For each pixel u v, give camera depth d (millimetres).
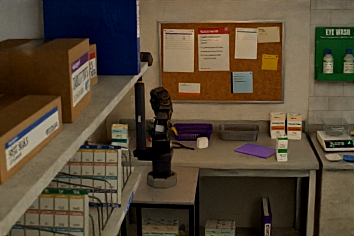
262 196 3555
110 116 3585
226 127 3457
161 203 2464
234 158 2995
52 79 991
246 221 3593
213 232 3271
